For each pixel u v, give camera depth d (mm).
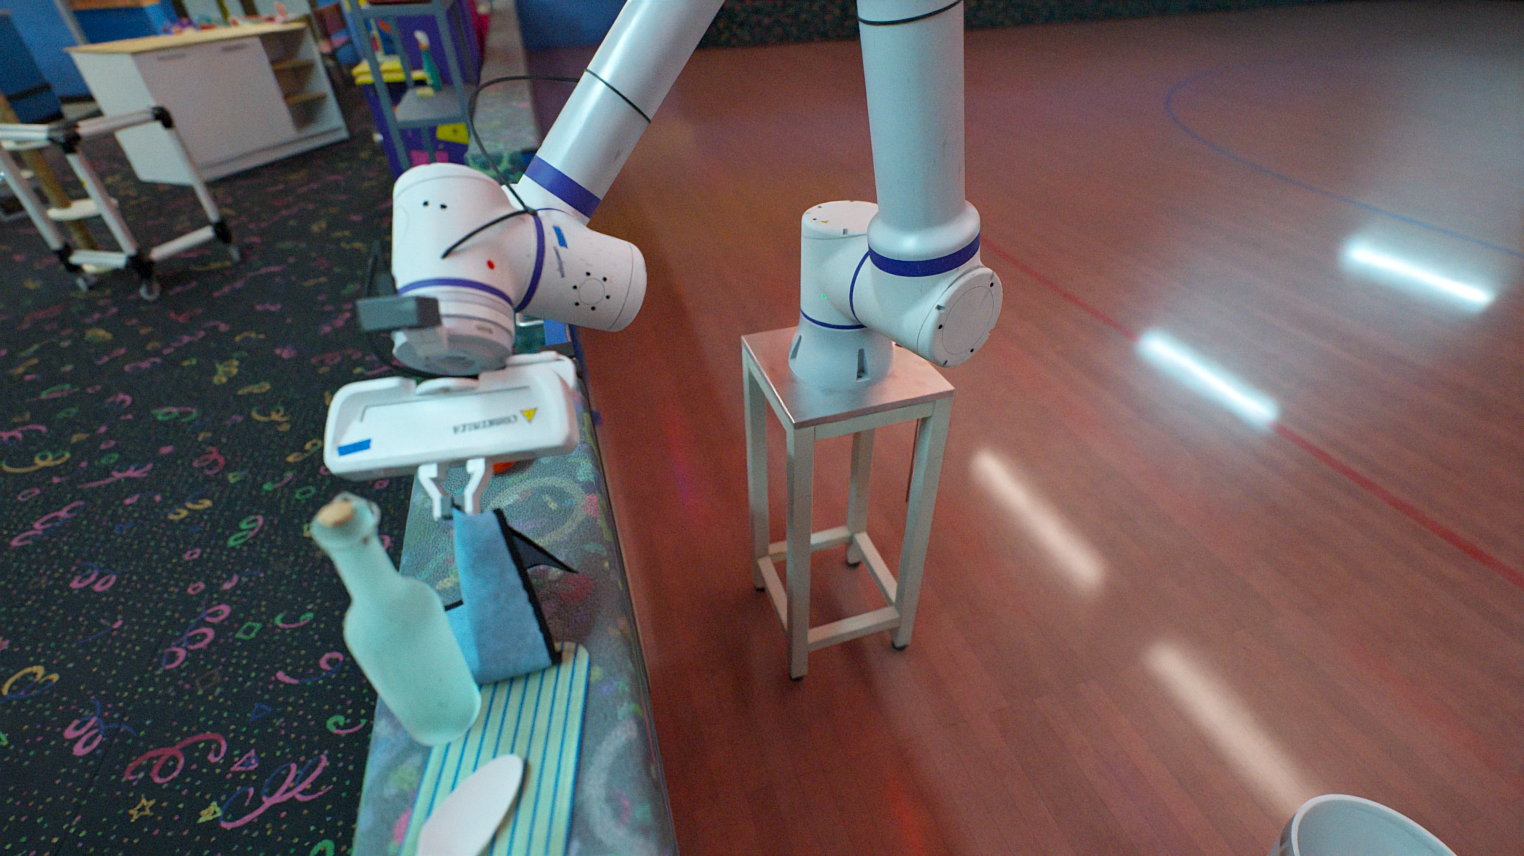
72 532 2067
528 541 611
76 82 7860
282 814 1378
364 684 1615
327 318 3204
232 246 3796
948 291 932
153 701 1594
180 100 4884
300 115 6104
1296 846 1031
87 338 3105
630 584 1837
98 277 3686
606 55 727
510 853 487
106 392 2719
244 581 1888
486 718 572
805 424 1143
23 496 2211
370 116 6925
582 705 579
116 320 3249
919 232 899
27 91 6721
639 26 718
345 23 8580
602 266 672
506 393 569
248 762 1468
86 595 1862
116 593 1865
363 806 527
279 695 1597
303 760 1468
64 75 7797
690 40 746
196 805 1397
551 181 741
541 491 809
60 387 2761
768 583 1655
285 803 1395
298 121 6096
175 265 3796
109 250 4016
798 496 1236
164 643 1726
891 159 846
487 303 575
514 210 631
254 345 3006
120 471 2303
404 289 563
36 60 7658
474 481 554
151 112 3317
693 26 738
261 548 1989
